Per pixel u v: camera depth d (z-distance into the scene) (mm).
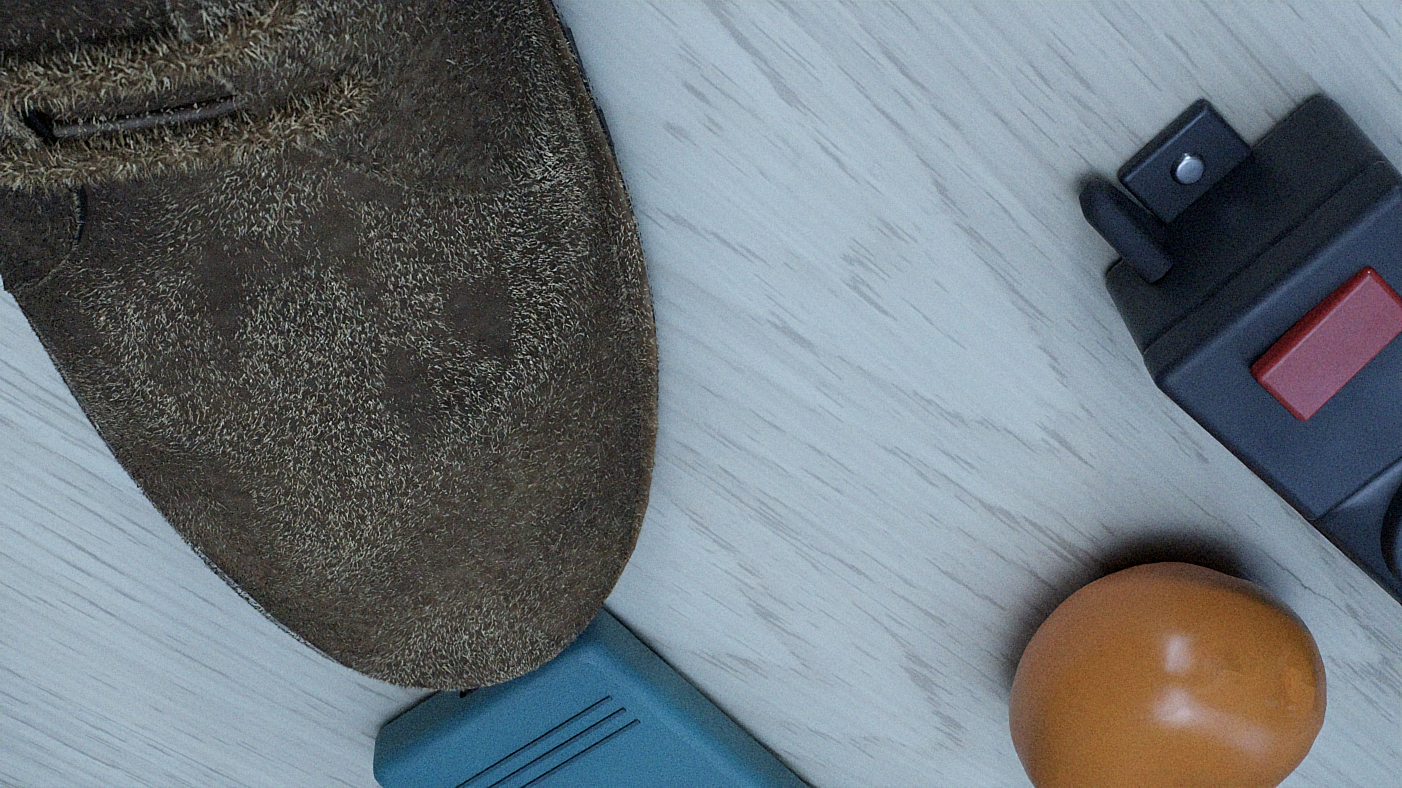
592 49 288
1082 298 330
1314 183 291
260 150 190
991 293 327
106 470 332
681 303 321
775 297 323
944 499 359
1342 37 300
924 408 343
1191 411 300
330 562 286
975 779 417
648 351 309
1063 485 360
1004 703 400
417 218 228
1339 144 291
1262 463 309
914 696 396
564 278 262
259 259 222
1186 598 347
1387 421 306
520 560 296
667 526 356
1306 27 298
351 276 230
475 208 236
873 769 410
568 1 282
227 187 207
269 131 190
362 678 374
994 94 301
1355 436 307
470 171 227
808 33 290
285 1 170
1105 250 324
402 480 271
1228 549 377
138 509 339
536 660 325
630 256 297
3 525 338
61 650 360
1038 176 312
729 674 385
